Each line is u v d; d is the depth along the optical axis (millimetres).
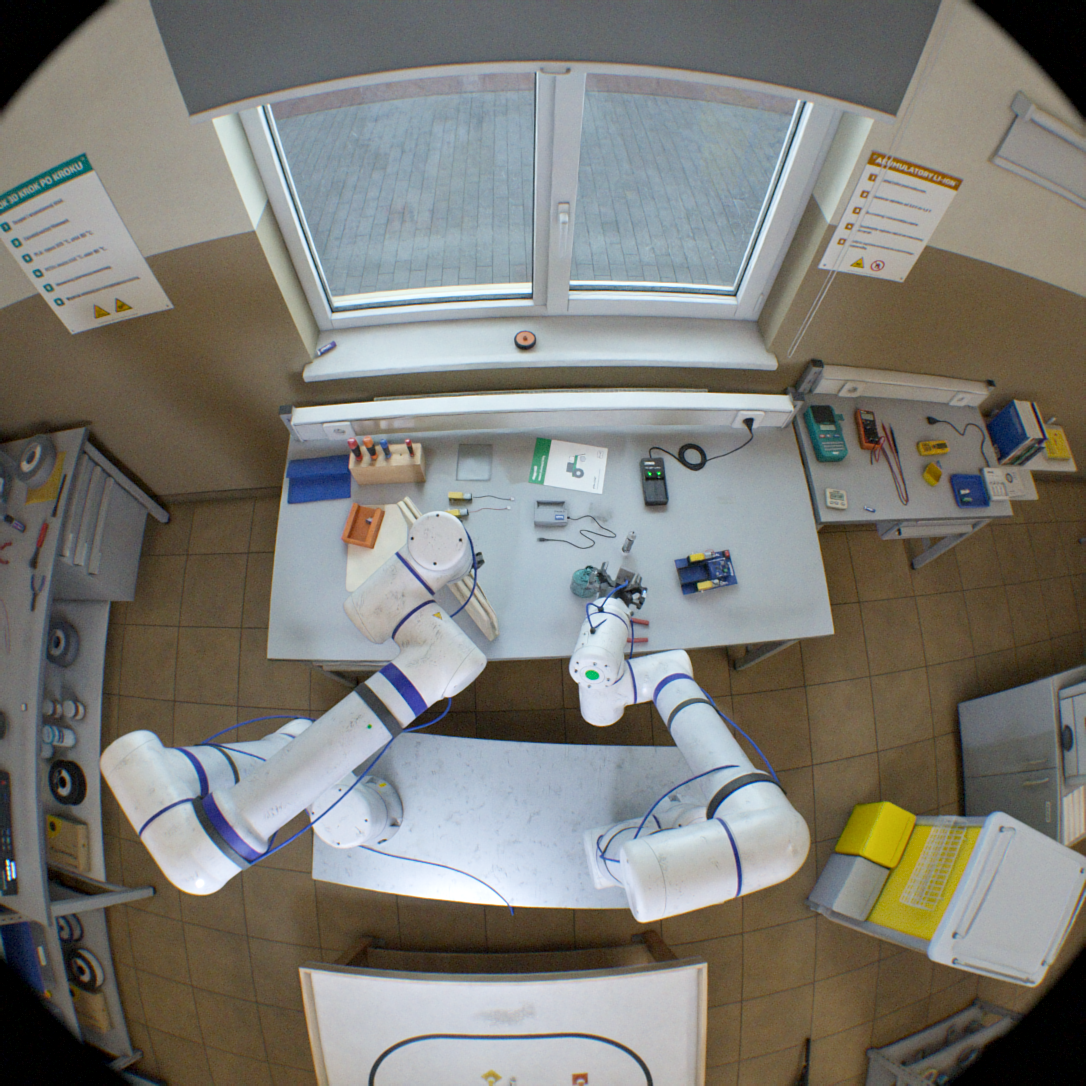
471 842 1519
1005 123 834
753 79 893
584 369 1875
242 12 671
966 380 1847
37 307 1247
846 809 2108
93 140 834
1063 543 2557
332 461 1747
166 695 2223
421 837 1520
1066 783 1436
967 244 1242
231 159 1029
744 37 801
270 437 2122
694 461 1797
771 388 1980
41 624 1514
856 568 2488
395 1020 1367
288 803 830
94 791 1873
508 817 1548
